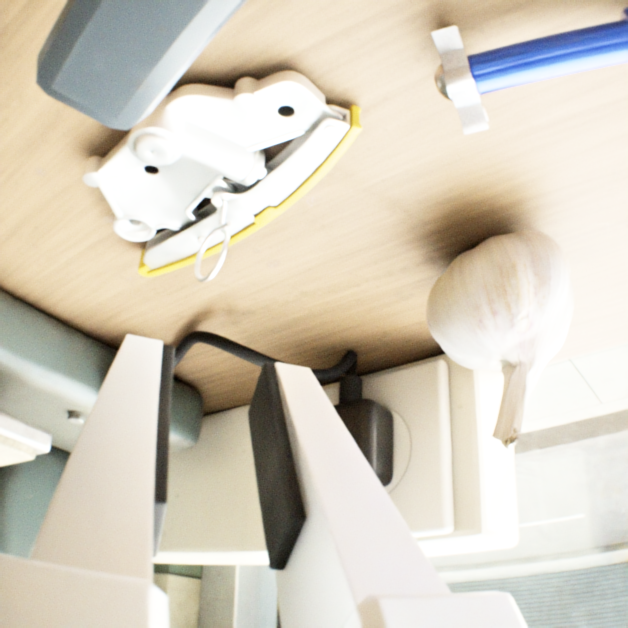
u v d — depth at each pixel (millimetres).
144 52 87
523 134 169
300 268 235
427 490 254
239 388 343
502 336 191
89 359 278
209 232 182
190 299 257
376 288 247
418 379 283
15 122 162
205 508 343
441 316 203
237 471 340
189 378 333
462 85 126
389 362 308
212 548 325
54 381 258
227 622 424
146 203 189
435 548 268
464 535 245
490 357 199
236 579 439
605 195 191
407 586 53
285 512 66
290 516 64
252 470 334
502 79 131
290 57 148
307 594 60
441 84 135
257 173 172
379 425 264
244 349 260
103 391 67
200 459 364
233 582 439
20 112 159
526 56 127
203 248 184
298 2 132
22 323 249
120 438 60
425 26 138
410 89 157
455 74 126
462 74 125
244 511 323
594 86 151
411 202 199
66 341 268
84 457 55
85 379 272
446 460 257
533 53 126
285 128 163
